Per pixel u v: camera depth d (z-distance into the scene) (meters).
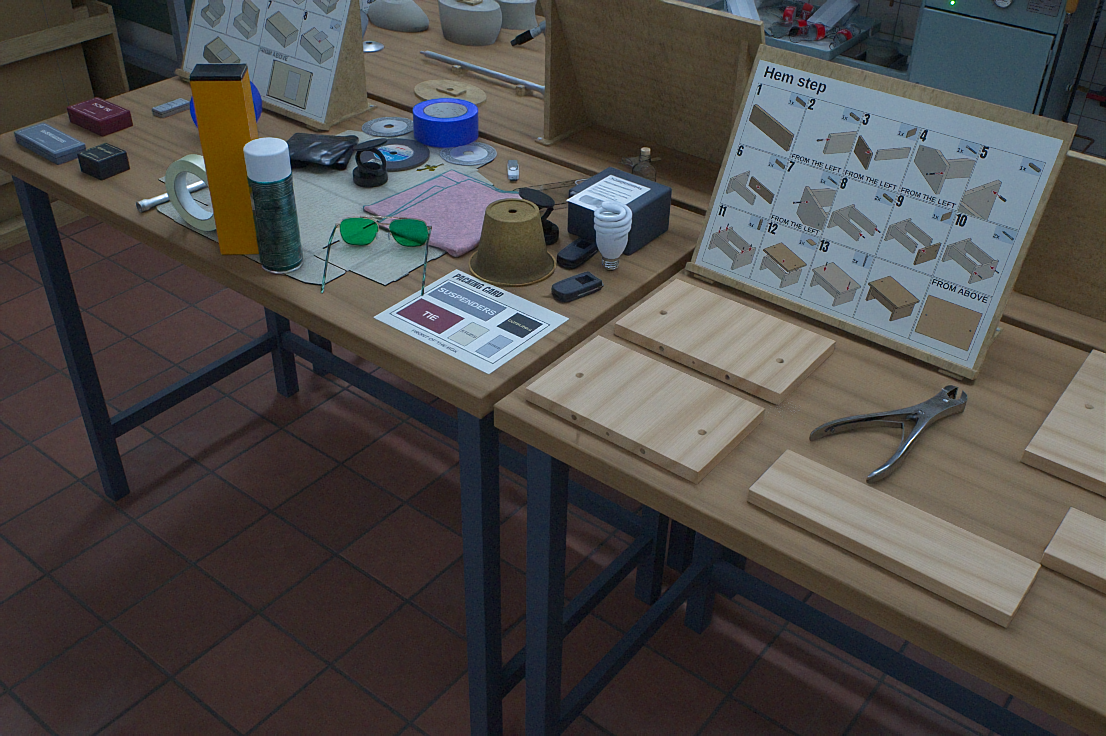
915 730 1.982
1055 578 1.127
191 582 2.244
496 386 1.382
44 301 3.103
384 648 2.115
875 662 1.901
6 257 3.300
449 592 2.236
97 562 2.284
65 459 2.549
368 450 2.596
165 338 2.962
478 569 1.605
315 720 1.977
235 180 1.561
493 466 1.508
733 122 1.723
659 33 1.749
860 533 1.151
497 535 1.592
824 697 2.039
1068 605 1.097
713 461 1.252
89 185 1.817
